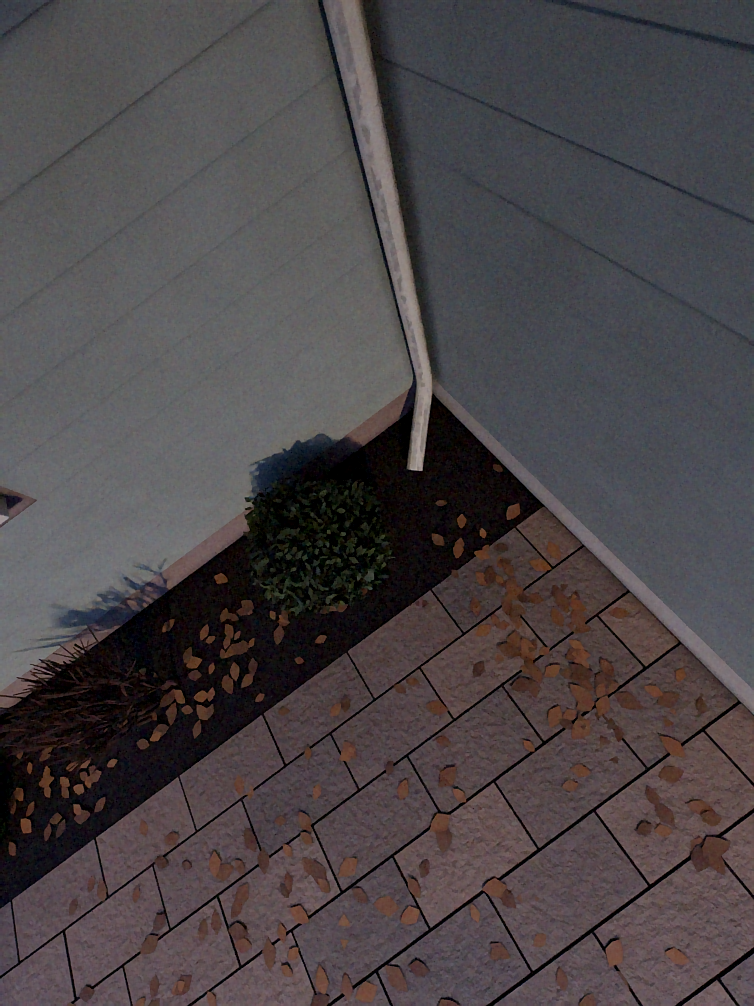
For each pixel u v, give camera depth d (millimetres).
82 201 725
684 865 1090
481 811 1247
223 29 664
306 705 1495
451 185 819
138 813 1517
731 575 842
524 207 690
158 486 1326
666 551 996
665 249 535
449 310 1172
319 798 1376
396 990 1154
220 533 1725
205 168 788
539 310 831
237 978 1262
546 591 1415
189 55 665
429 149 802
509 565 1476
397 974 1163
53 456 1053
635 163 498
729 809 1105
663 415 723
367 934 1215
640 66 436
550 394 998
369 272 1165
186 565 1763
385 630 1514
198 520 1569
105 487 1213
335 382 1421
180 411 1163
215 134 756
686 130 436
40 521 1178
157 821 1489
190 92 699
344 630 1559
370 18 718
